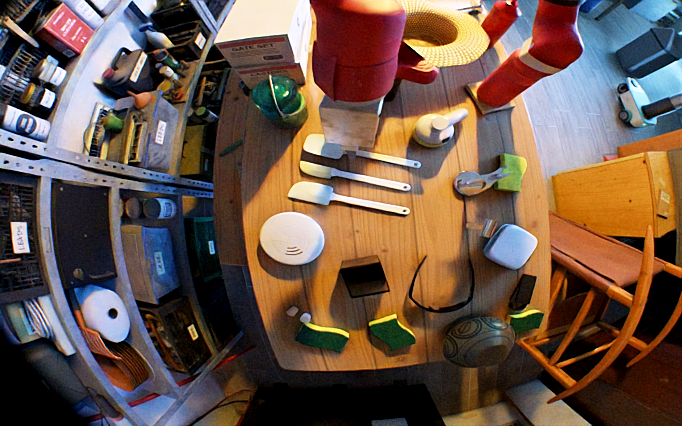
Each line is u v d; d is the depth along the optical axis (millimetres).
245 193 514
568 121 1646
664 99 1360
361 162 571
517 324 513
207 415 502
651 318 1135
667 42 1341
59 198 259
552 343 1260
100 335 231
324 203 533
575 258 735
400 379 1073
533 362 1205
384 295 513
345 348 464
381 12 147
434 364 1131
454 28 621
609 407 492
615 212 1007
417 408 767
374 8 146
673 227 777
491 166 619
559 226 1097
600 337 1186
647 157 821
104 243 390
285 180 536
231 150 842
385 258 533
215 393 734
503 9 524
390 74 219
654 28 1433
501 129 648
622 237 1531
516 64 453
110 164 458
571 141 1610
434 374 1110
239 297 1069
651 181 803
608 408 492
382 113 604
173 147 838
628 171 933
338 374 1030
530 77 466
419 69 245
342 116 258
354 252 526
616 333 666
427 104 629
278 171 537
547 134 1581
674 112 2115
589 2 1955
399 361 472
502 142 639
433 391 1069
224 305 990
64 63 242
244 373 915
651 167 807
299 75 545
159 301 609
